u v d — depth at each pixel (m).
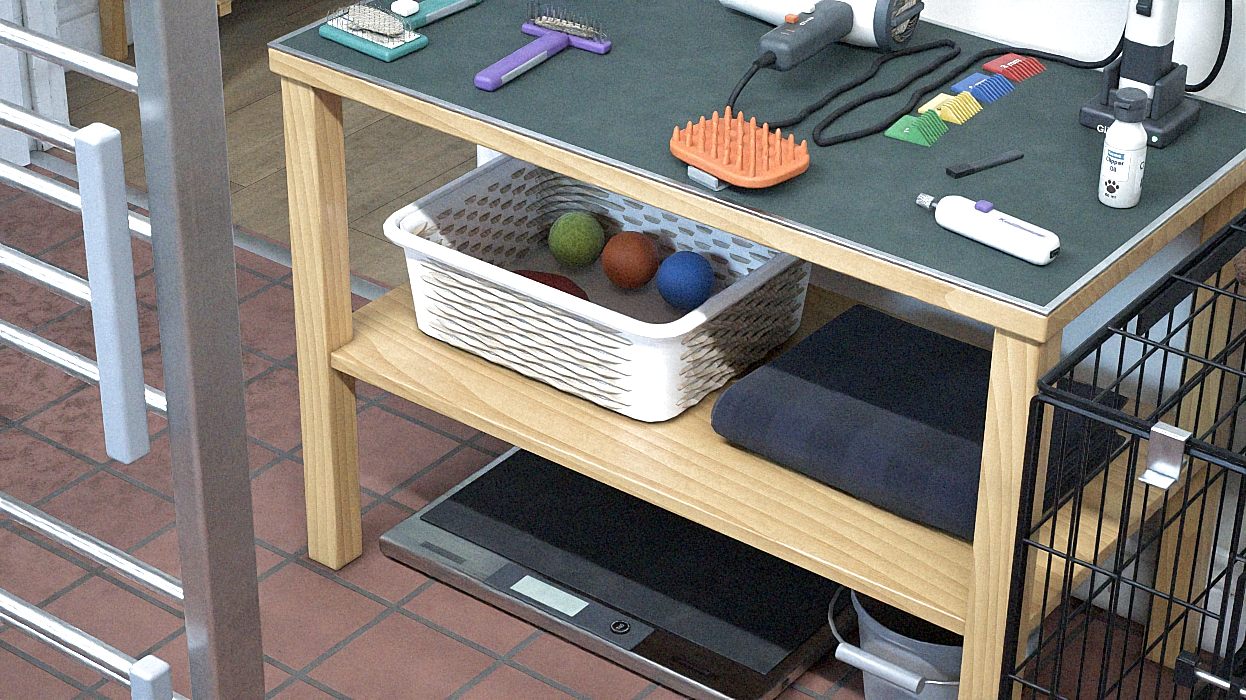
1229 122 2.451
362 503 2.990
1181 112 2.417
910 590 2.380
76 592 2.831
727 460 2.566
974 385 2.577
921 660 2.476
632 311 2.817
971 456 2.453
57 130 1.416
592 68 2.537
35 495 2.995
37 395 3.185
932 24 2.644
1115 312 2.688
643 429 2.614
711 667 2.679
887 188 2.321
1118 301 2.680
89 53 1.501
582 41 2.569
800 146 2.339
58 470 3.041
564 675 2.716
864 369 2.597
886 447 2.464
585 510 2.923
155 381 3.218
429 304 2.735
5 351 3.276
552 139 2.397
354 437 2.817
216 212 1.442
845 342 2.649
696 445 2.589
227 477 1.525
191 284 1.444
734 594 2.788
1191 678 2.006
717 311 2.574
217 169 1.431
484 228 2.844
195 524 1.523
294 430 3.124
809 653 2.706
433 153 3.786
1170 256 2.619
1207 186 2.333
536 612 2.765
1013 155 2.371
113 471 3.041
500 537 2.874
